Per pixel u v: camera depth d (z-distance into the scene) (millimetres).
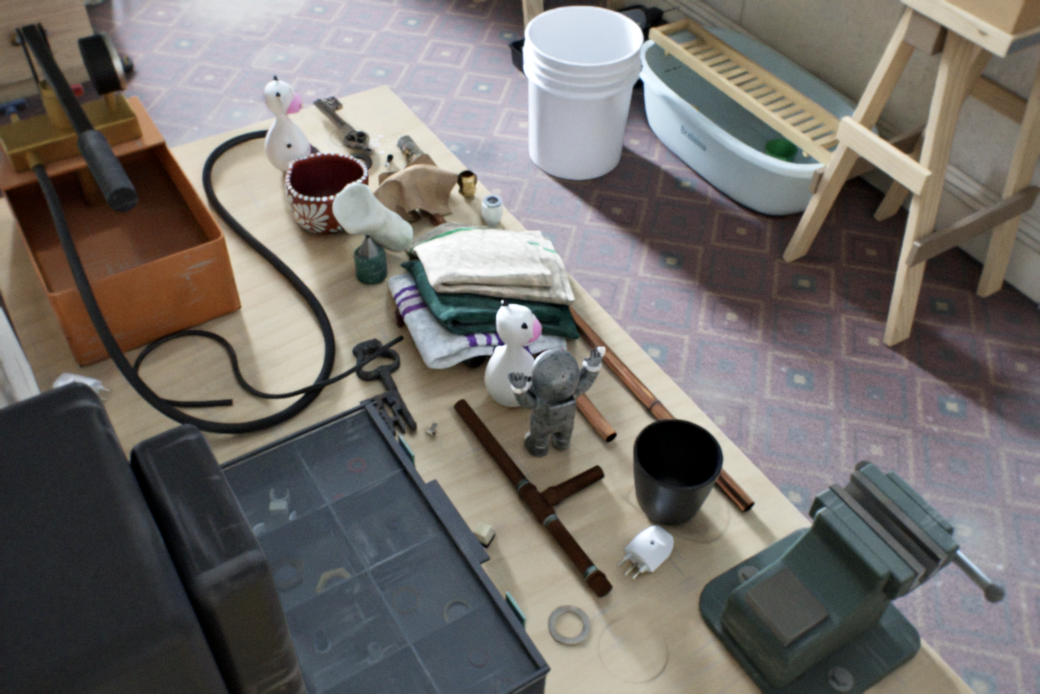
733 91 2622
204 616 238
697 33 2854
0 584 215
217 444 1037
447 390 1097
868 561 811
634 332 2320
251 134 1410
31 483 234
